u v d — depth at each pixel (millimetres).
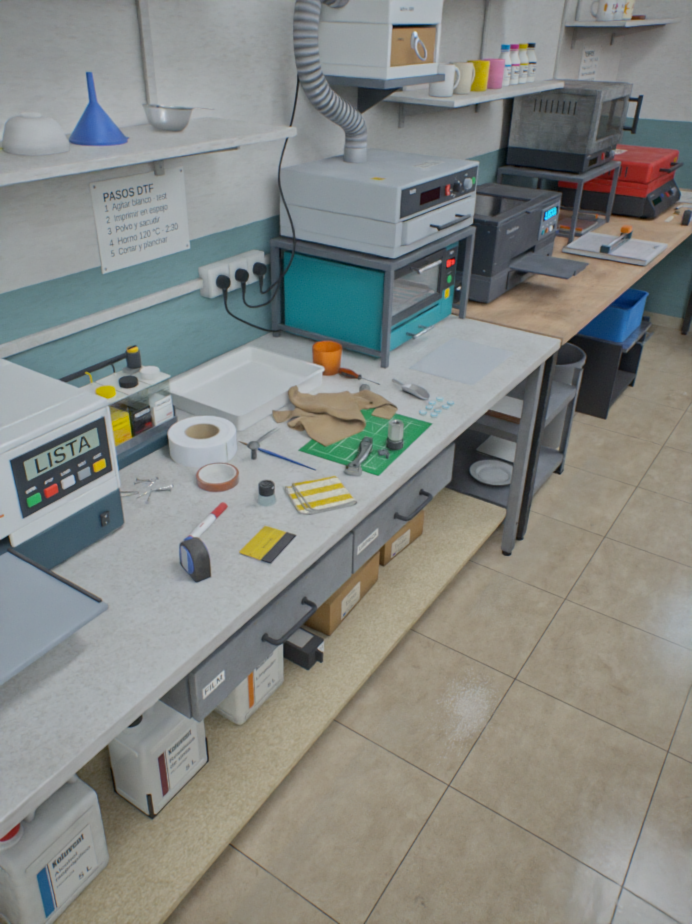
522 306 2767
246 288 2335
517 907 1774
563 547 2952
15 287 1683
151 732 1657
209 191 2087
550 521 3100
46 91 1614
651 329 5029
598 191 4009
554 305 2783
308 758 2098
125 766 1697
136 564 1441
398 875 1827
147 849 1679
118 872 1637
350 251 2211
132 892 1602
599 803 2007
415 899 1781
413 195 2094
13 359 1731
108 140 1535
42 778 1046
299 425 1928
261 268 2260
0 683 1066
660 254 3399
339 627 2279
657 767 2107
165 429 1835
